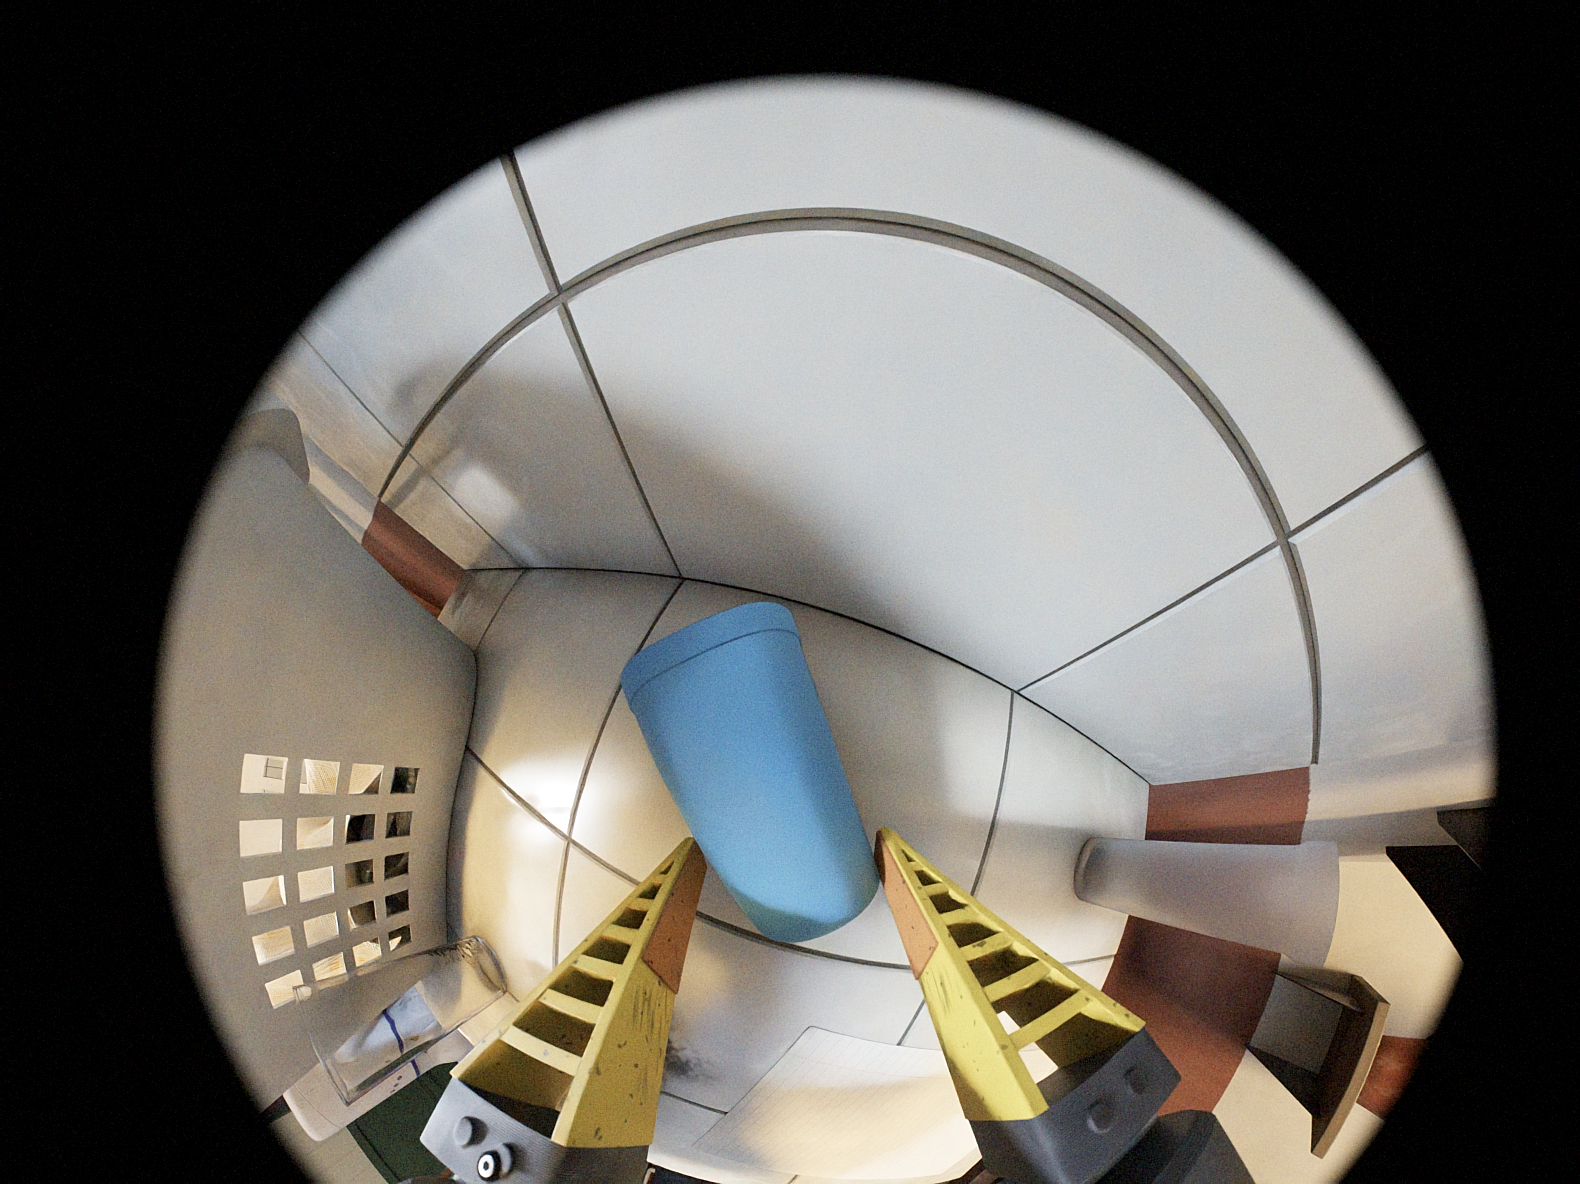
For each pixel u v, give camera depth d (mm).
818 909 68
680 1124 65
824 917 68
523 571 133
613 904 103
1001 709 141
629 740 119
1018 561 68
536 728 113
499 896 88
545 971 84
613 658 126
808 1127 76
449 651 78
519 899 91
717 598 138
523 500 62
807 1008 102
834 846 71
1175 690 65
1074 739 145
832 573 110
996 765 134
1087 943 118
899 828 124
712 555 113
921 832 124
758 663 69
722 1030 94
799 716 73
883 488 62
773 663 71
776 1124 75
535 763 110
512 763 107
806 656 135
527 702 115
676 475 66
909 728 133
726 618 67
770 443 53
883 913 116
